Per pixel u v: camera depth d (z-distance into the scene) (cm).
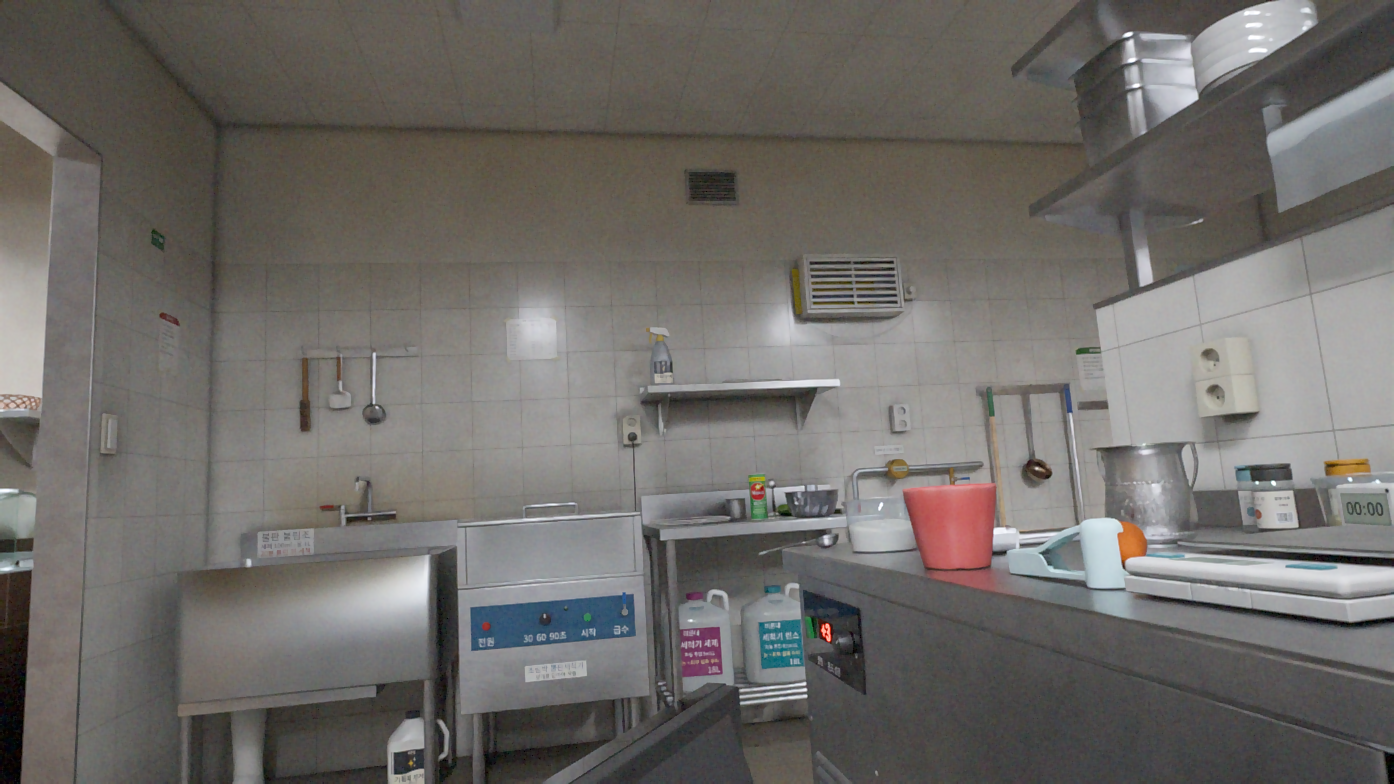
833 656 121.6
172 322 278.9
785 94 326.9
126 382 247.7
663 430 331.7
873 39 290.2
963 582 79.2
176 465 278.2
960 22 282.7
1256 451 123.4
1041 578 78.7
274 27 261.8
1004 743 73.9
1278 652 43.5
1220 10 140.6
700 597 297.0
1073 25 142.5
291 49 274.7
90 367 228.7
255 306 315.8
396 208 331.0
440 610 258.9
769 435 344.8
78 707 216.8
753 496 303.5
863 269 362.3
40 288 303.2
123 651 240.6
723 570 332.9
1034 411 368.5
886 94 332.0
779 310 353.9
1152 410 144.6
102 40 241.2
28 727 213.4
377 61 285.1
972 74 319.8
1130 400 150.0
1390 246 102.6
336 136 331.0
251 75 289.2
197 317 298.9
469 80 301.5
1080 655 60.0
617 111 332.7
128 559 245.2
